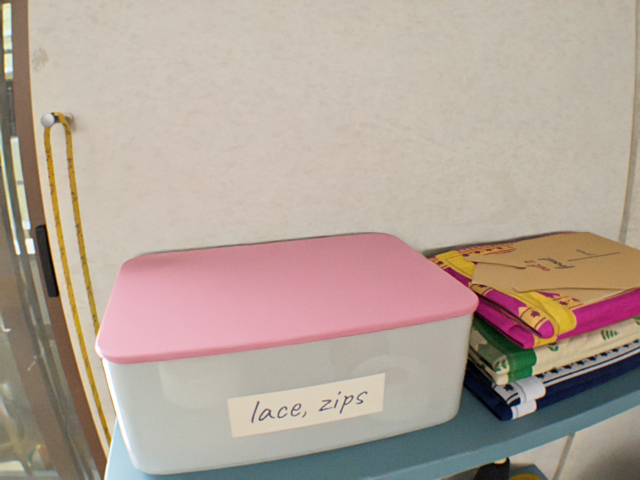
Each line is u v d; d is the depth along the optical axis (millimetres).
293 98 374
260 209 395
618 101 450
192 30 341
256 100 368
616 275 313
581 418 282
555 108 433
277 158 386
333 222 413
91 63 329
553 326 258
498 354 287
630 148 471
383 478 250
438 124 409
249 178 385
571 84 429
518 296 299
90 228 365
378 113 394
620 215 495
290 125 380
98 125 345
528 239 468
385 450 269
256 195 390
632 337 306
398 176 414
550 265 350
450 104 406
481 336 314
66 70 326
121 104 344
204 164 373
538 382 284
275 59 362
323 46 367
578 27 413
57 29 315
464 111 411
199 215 384
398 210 424
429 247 442
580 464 633
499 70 407
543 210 463
